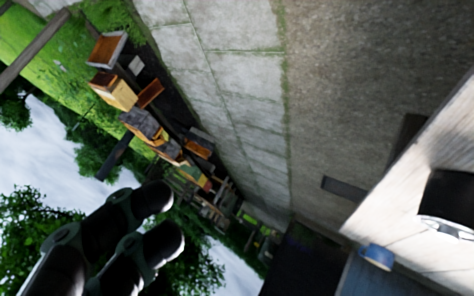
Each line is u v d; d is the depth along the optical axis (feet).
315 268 12.427
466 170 1.274
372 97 3.818
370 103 3.940
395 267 10.483
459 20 2.409
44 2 9.666
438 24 2.538
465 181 1.251
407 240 2.445
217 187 19.109
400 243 2.617
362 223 2.808
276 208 15.480
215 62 5.720
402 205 1.949
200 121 10.132
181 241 0.225
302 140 6.277
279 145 7.387
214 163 15.624
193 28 5.160
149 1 5.313
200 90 7.555
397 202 1.957
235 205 19.487
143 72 9.407
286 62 4.316
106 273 0.205
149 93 9.058
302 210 12.025
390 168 1.714
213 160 15.045
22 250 16.670
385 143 4.499
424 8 2.498
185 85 7.947
